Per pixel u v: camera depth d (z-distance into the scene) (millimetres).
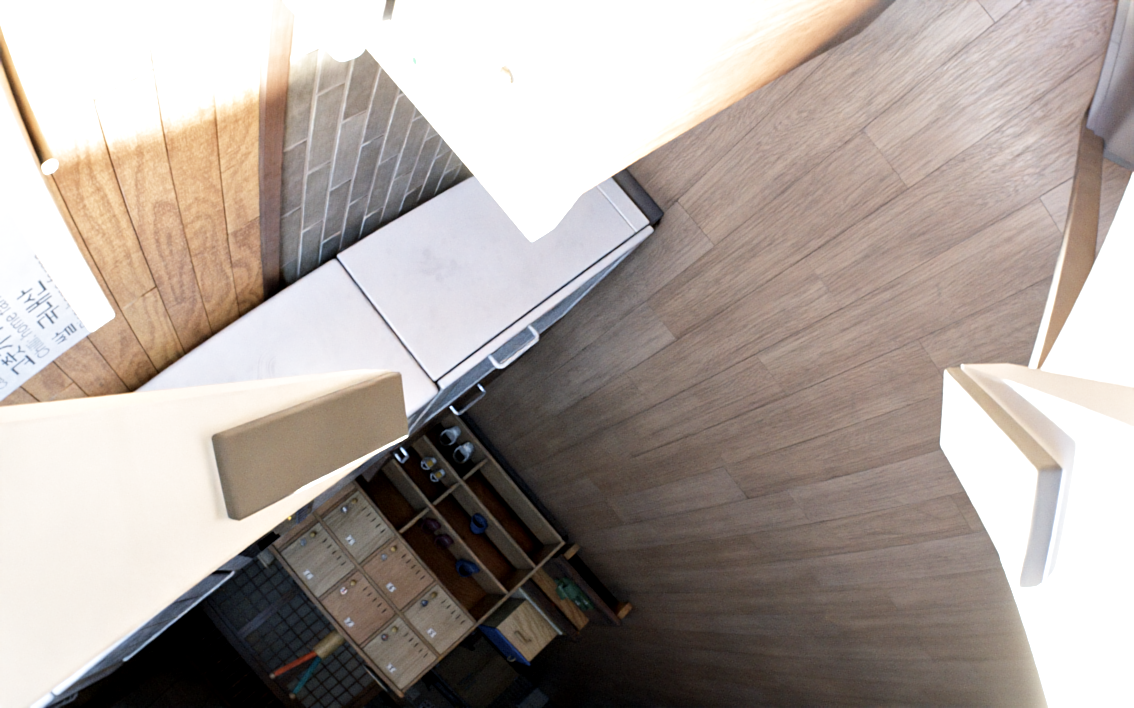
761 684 2966
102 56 443
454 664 7055
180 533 53
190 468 55
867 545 1842
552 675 6409
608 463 2712
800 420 1769
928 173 1117
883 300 1360
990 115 956
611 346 2217
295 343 1203
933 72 992
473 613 3322
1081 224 545
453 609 3091
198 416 56
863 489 1730
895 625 1946
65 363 829
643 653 3896
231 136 741
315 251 1282
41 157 273
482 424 3455
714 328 1814
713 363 1900
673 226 1702
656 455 2412
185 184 747
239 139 761
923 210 1169
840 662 2327
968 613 1654
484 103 491
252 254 1072
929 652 1886
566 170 489
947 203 1121
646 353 2102
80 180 572
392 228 1365
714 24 351
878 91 1096
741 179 1460
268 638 5216
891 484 1638
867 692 2310
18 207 247
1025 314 1107
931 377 1368
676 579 2912
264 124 766
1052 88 838
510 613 3660
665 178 1624
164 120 612
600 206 1603
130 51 467
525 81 461
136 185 664
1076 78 794
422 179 1376
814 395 1678
